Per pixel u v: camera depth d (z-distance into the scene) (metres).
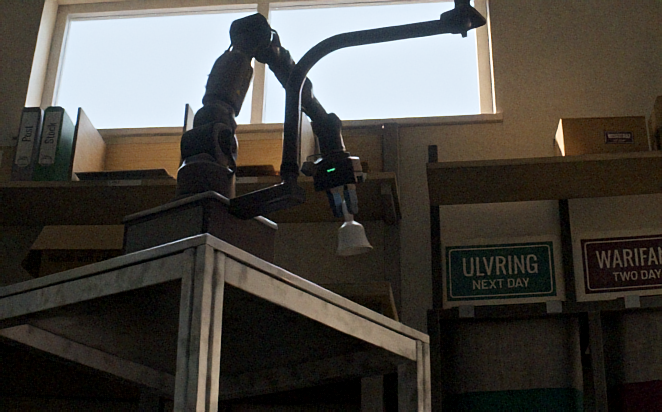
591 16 3.113
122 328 1.668
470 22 1.734
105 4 3.397
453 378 2.165
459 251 2.721
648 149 2.622
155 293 1.402
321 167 2.220
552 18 3.119
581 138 2.644
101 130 3.000
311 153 2.830
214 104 1.865
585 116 2.937
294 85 1.738
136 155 2.930
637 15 3.103
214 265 1.355
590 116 2.936
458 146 2.917
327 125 2.227
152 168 2.622
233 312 1.585
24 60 3.175
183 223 1.657
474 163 2.593
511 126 2.938
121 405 2.577
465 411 2.117
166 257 1.381
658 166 2.611
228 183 1.779
